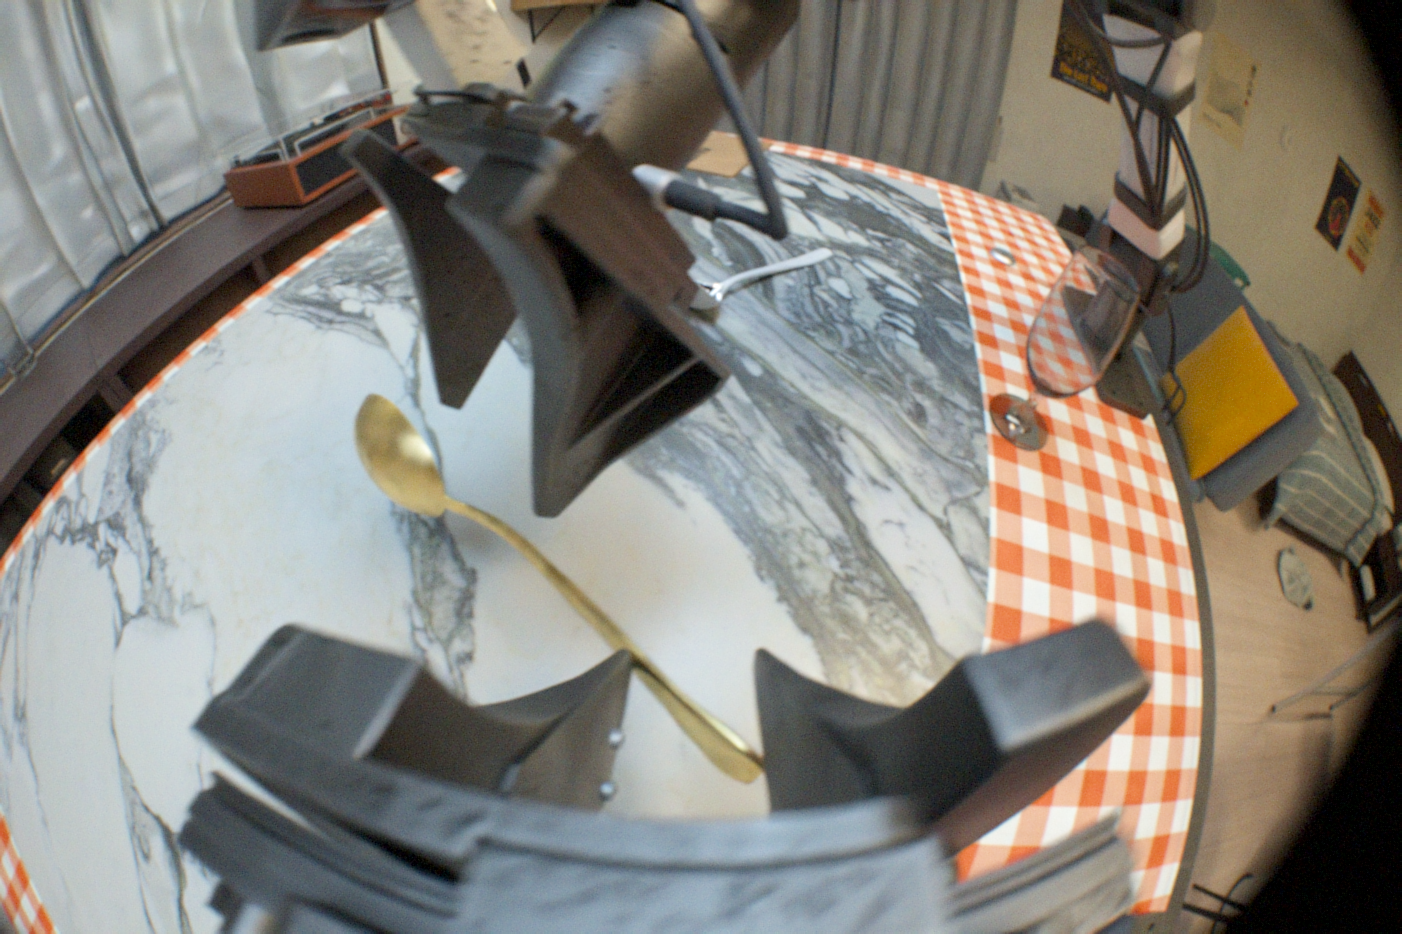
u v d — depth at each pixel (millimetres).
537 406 124
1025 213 541
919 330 342
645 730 166
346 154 128
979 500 227
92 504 245
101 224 576
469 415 305
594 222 78
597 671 99
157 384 357
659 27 109
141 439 300
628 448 156
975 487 234
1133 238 215
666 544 233
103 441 300
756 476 258
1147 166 141
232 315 434
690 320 363
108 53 427
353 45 959
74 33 313
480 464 276
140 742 125
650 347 137
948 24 1483
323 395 327
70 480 262
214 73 669
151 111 578
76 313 561
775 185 96
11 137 287
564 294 84
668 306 105
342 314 406
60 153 428
